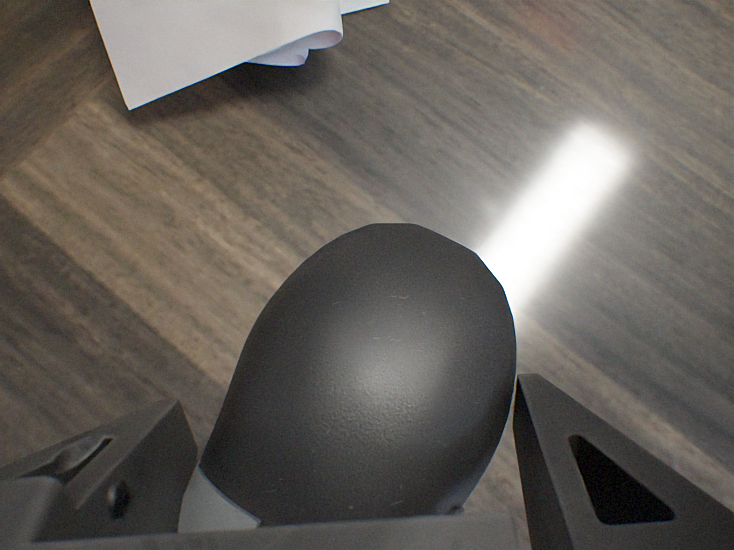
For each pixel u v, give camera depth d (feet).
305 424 0.351
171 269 0.639
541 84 0.710
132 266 0.639
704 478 0.596
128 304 0.628
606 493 0.353
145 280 0.635
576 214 0.667
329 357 0.359
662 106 0.706
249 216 0.657
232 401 0.383
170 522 0.372
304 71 0.707
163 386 0.606
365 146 0.683
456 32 0.726
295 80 0.703
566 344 0.628
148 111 0.688
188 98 0.694
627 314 0.638
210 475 0.375
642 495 0.326
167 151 0.675
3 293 0.628
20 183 0.661
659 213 0.670
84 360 0.611
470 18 0.732
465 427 0.363
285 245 0.649
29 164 0.667
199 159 0.674
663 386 0.619
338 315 0.372
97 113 0.686
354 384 0.354
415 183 0.672
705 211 0.672
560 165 0.683
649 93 0.710
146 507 0.338
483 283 0.418
